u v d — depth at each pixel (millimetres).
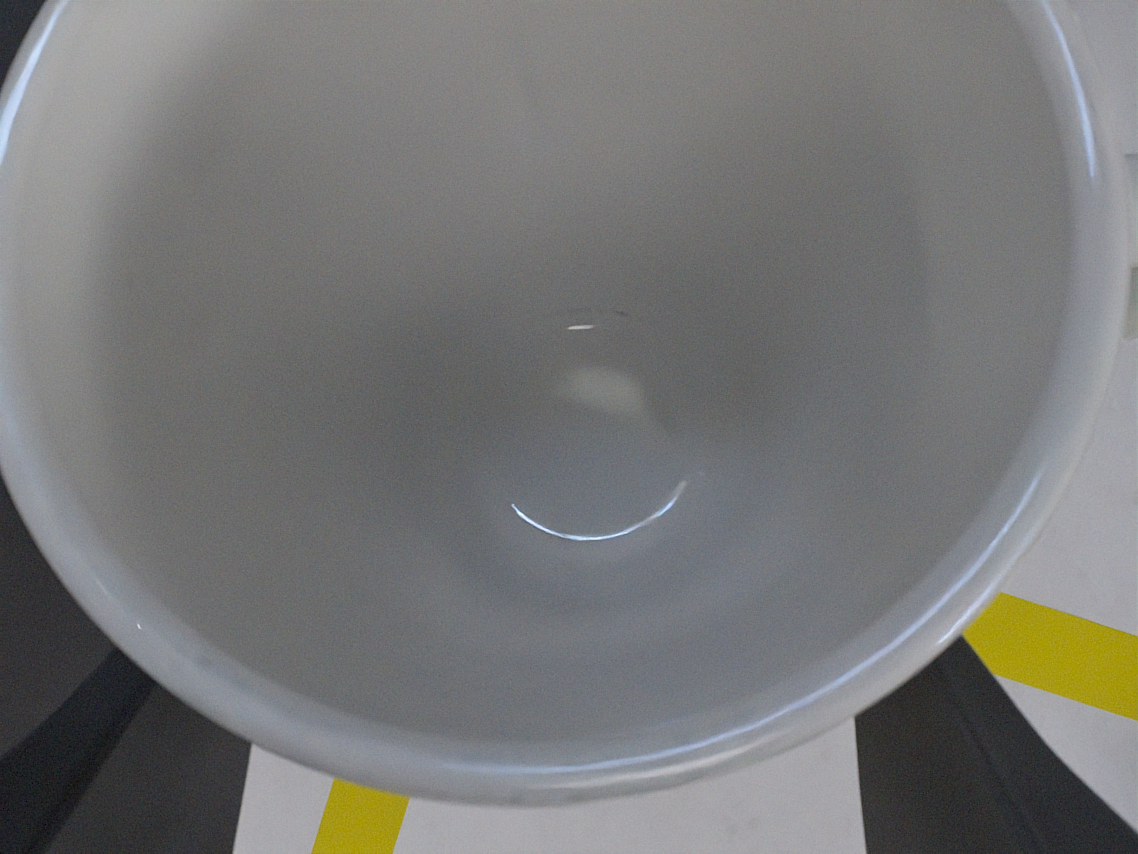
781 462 132
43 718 220
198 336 91
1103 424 253
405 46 100
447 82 108
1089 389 56
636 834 265
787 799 263
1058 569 256
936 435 77
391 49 99
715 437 157
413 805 267
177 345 87
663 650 97
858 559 77
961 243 79
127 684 72
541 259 152
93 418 69
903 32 78
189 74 81
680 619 113
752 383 147
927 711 77
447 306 148
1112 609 256
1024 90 65
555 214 141
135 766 71
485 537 153
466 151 122
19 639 219
